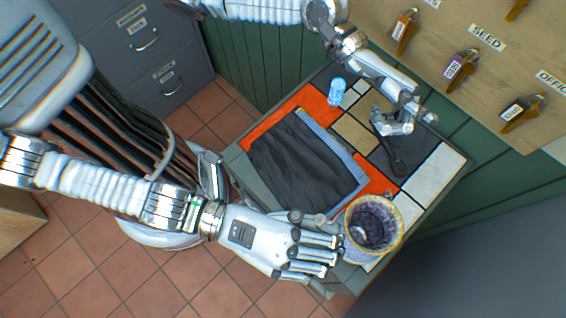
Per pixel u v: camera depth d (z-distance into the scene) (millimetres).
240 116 1762
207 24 1453
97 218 1582
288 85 1261
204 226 482
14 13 487
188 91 1744
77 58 632
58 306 1452
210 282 1480
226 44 1451
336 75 835
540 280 485
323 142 754
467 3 506
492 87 575
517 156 669
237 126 1742
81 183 541
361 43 548
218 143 1710
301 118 779
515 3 456
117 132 800
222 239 495
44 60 564
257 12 606
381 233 661
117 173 527
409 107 533
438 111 749
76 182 540
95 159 782
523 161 666
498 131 632
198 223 490
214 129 1737
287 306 1444
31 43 530
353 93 817
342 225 599
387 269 1412
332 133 780
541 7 436
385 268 1471
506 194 772
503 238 702
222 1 629
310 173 731
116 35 1208
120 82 1372
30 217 1444
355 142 772
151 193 496
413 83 543
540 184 675
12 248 1498
